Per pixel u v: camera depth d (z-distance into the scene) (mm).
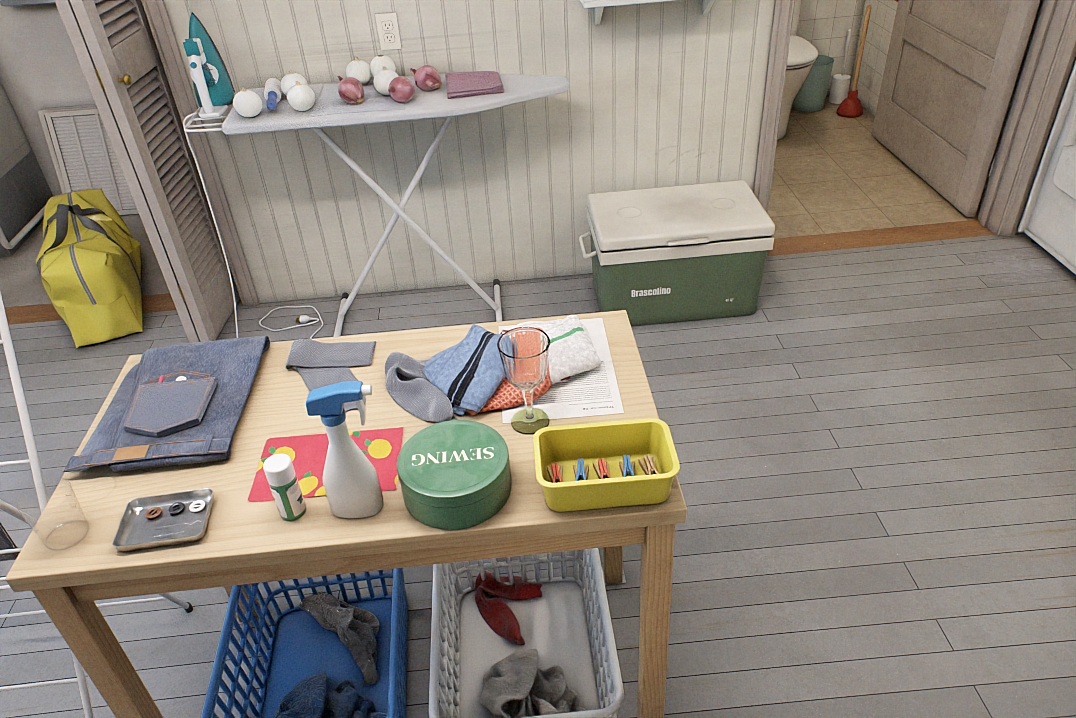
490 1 2696
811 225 3545
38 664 2011
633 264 2841
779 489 2319
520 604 2052
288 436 1409
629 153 3044
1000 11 3173
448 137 2955
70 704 1919
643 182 3118
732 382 2715
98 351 3090
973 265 3205
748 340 2899
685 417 2589
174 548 1221
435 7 2694
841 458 2403
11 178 3818
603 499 1213
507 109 2911
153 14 2634
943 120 3617
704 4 2726
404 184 3048
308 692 1815
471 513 1201
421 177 3037
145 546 1215
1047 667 1848
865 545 2144
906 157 3936
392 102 2579
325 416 1137
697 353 2855
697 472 2391
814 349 2834
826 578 2068
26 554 1231
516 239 3220
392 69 2685
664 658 1467
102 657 1340
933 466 2357
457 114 2524
